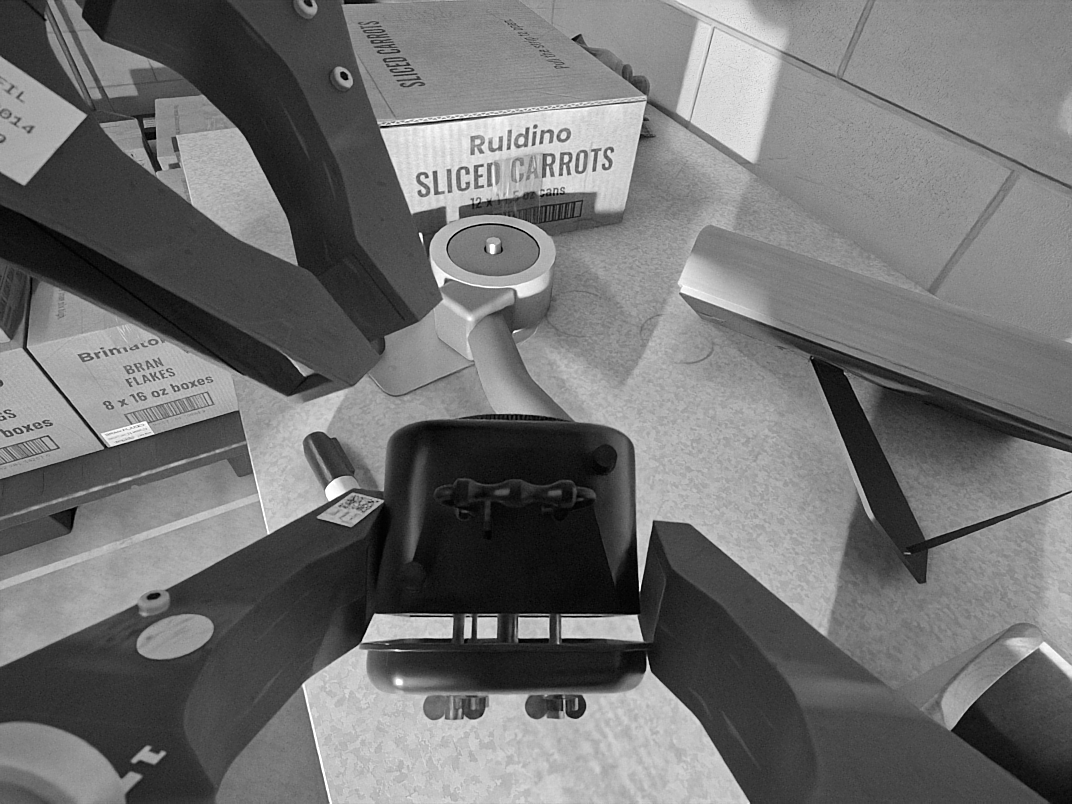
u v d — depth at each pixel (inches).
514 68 20.98
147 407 48.46
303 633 4.10
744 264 11.78
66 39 87.10
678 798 10.33
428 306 4.71
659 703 11.38
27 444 45.67
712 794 10.41
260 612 3.58
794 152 26.23
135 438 49.98
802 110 25.24
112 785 2.10
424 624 12.09
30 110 3.00
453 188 19.46
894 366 11.08
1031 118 18.24
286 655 3.94
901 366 11.05
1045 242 18.89
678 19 29.97
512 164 19.81
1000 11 18.12
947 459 16.18
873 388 17.94
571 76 20.83
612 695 11.41
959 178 20.57
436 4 25.76
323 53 4.35
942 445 16.53
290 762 39.76
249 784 38.76
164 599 3.36
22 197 2.93
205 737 3.11
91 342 42.49
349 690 11.14
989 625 12.95
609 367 17.74
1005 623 13.01
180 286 3.40
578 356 17.98
